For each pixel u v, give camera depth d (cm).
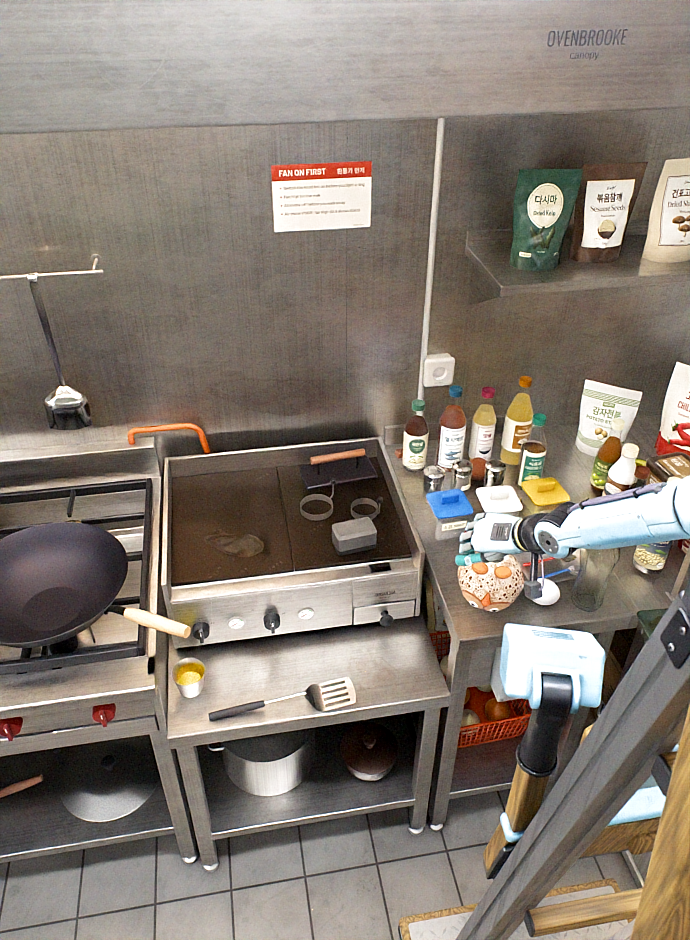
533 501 183.3
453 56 81.2
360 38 78.6
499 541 131.7
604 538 109.8
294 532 186.9
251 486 201.7
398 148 169.9
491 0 78.7
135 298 179.7
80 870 204.5
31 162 158.3
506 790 223.3
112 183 163.6
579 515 113.8
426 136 169.4
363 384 205.4
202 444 203.8
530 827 93.3
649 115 175.5
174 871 204.3
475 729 207.5
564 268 174.0
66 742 163.2
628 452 181.0
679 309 209.1
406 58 80.5
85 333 182.7
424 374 202.7
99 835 192.1
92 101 77.7
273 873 204.0
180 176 165.2
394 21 78.2
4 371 184.8
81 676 155.4
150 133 159.0
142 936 191.4
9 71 74.9
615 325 208.5
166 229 171.4
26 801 199.4
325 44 78.4
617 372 218.2
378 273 186.9
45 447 198.8
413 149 170.6
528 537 124.2
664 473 190.4
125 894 199.5
